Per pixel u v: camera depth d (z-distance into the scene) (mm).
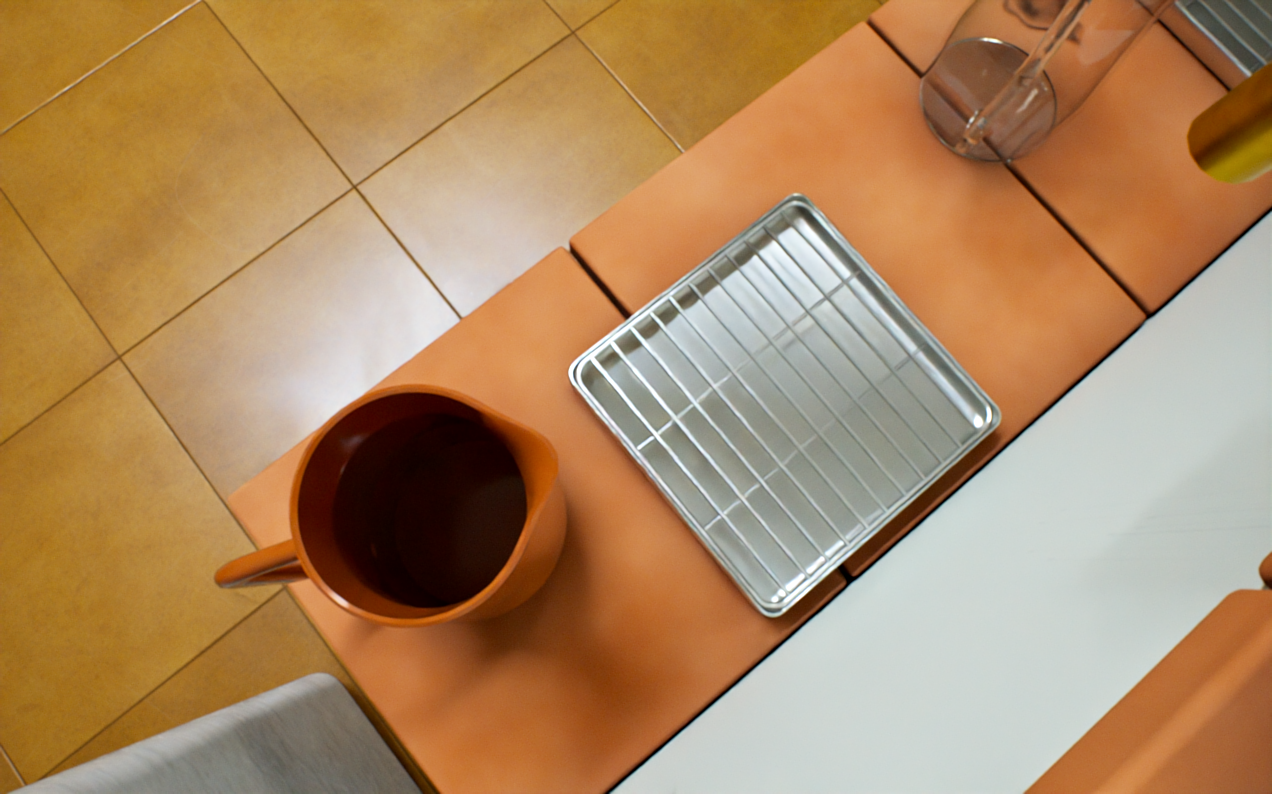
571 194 993
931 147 576
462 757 497
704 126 1012
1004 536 392
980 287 557
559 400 539
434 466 524
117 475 922
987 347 549
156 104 1008
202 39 1026
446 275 971
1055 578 307
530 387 540
